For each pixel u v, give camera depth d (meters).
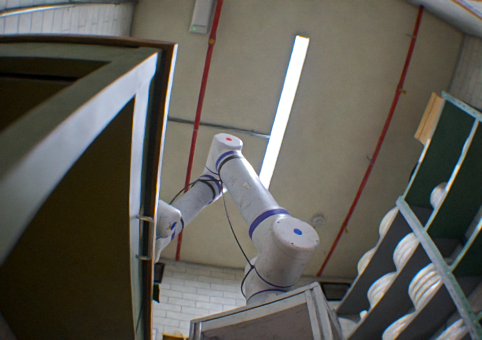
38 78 0.434
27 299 0.663
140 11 1.800
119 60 0.392
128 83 0.354
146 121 0.538
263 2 1.795
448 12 1.448
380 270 2.303
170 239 1.092
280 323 0.863
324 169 2.395
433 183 1.900
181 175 2.404
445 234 1.679
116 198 0.498
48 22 0.860
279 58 1.982
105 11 1.348
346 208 2.583
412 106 2.131
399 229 2.091
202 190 1.339
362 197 2.532
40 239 0.548
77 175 0.476
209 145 2.286
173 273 2.702
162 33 1.883
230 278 2.793
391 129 2.228
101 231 0.533
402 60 1.958
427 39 1.863
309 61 1.989
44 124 0.193
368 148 2.308
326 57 1.973
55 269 0.591
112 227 0.528
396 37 1.876
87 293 0.627
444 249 1.749
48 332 0.746
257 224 1.029
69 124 0.211
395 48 1.917
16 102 0.408
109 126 0.436
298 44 1.873
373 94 2.095
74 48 0.460
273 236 0.933
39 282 0.620
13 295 0.661
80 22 1.116
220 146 1.378
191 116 2.175
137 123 0.469
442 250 1.752
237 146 1.393
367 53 1.948
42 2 0.772
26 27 0.736
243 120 2.196
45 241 0.550
